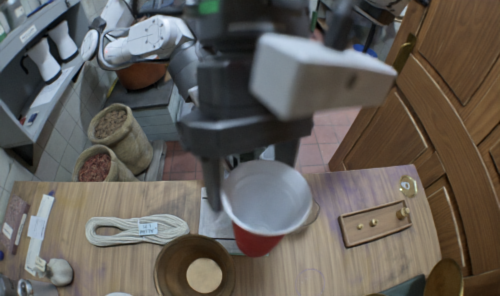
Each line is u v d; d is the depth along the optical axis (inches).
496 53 8.02
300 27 4.51
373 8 8.62
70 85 37.35
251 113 5.60
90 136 40.70
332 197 20.64
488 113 11.22
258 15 4.06
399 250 16.92
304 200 7.24
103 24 14.08
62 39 24.98
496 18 6.09
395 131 30.43
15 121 15.29
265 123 5.85
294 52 2.37
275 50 2.62
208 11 4.38
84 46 14.44
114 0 13.28
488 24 7.60
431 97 20.74
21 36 13.27
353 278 16.02
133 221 18.56
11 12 11.54
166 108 54.00
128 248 17.71
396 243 17.39
